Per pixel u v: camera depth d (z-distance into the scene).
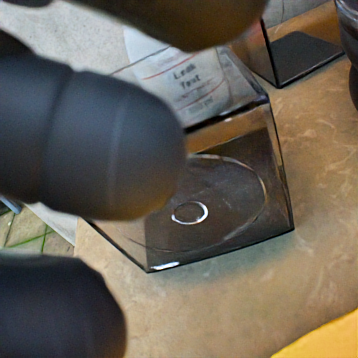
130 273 0.124
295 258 0.096
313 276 0.087
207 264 0.112
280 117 0.168
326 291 0.080
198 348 0.083
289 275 0.092
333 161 0.123
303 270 0.091
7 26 0.250
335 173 0.118
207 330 0.088
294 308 0.080
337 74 0.174
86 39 0.274
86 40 0.275
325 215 0.104
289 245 0.102
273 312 0.083
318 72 0.186
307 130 0.148
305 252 0.096
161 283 0.113
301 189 0.121
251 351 0.074
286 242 0.104
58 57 0.278
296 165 0.133
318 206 0.109
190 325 0.092
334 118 0.145
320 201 0.111
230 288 0.099
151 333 0.095
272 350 0.072
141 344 0.092
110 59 0.290
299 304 0.081
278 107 0.177
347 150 0.124
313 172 0.125
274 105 0.180
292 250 0.099
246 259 0.106
